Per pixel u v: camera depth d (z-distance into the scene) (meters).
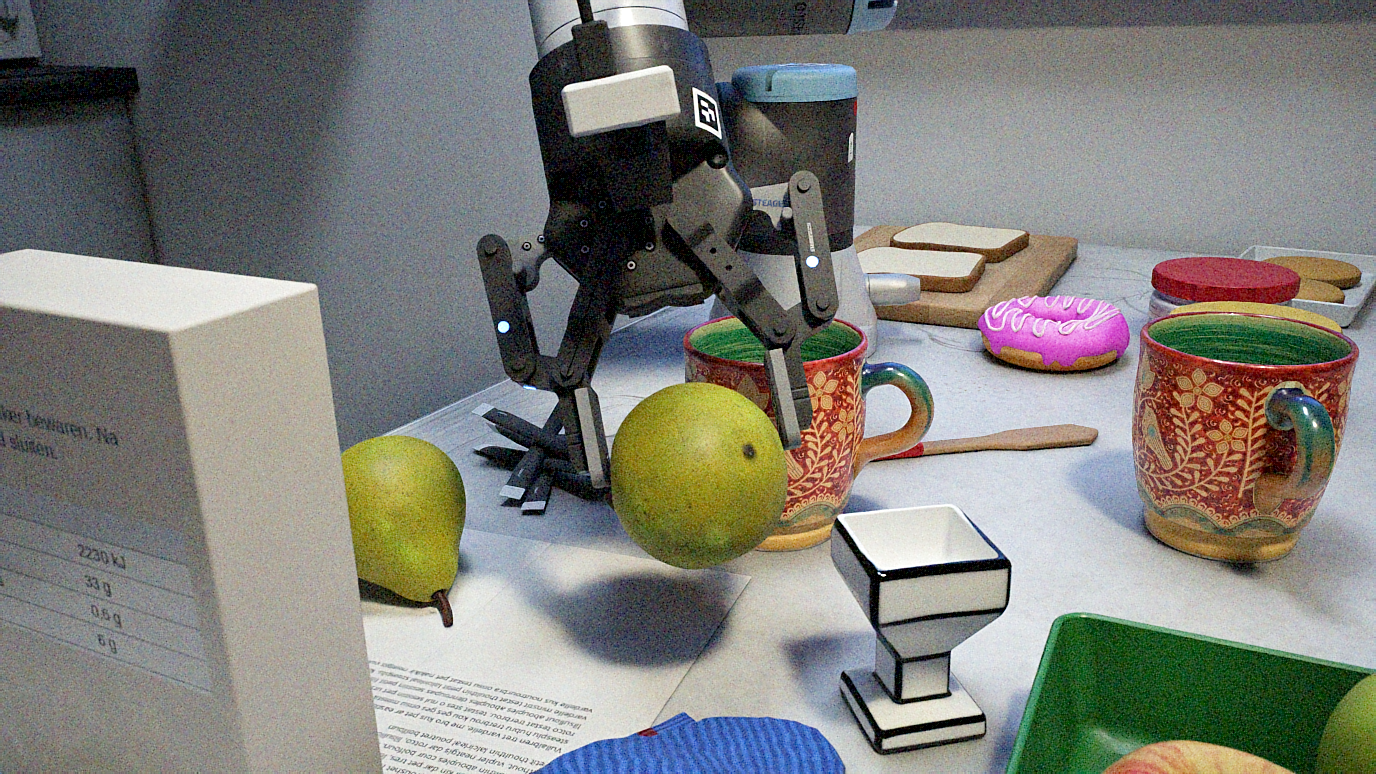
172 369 0.284
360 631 0.356
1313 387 0.482
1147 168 1.147
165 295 0.312
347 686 0.354
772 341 0.429
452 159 1.618
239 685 0.315
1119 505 0.583
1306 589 0.499
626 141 0.369
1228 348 0.562
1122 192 1.166
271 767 0.330
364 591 0.517
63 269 0.346
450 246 1.671
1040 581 0.511
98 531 0.322
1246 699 0.379
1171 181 1.139
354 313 1.822
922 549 0.423
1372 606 0.485
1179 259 0.853
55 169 1.858
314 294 0.320
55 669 0.356
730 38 1.339
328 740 0.350
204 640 0.314
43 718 0.369
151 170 1.979
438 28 1.560
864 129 1.287
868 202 1.311
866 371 0.525
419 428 0.714
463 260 1.666
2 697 0.378
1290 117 1.071
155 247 2.040
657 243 0.437
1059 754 0.372
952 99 1.226
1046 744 0.357
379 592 0.515
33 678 0.364
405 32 1.593
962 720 0.401
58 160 1.860
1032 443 0.653
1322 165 1.069
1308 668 0.370
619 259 0.429
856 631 0.475
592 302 0.428
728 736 0.397
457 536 0.509
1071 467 0.630
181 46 1.842
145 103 1.932
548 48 0.442
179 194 1.959
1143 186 1.154
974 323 0.886
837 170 0.782
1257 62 1.071
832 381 0.509
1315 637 0.463
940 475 0.624
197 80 1.847
